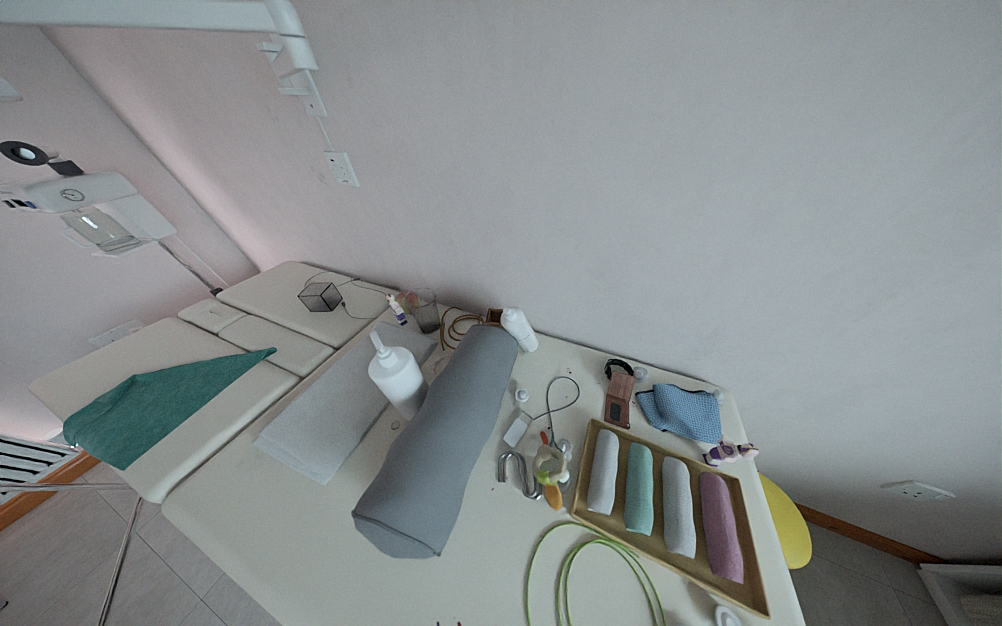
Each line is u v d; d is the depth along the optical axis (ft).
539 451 1.611
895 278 1.265
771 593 1.207
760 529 1.387
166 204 3.466
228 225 3.825
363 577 1.234
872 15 0.828
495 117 1.473
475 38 1.265
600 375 2.145
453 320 2.645
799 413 2.082
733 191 1.285
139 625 2.418
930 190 1.031
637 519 1.298
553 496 1.427
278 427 1.711
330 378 2.011
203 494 1.479
